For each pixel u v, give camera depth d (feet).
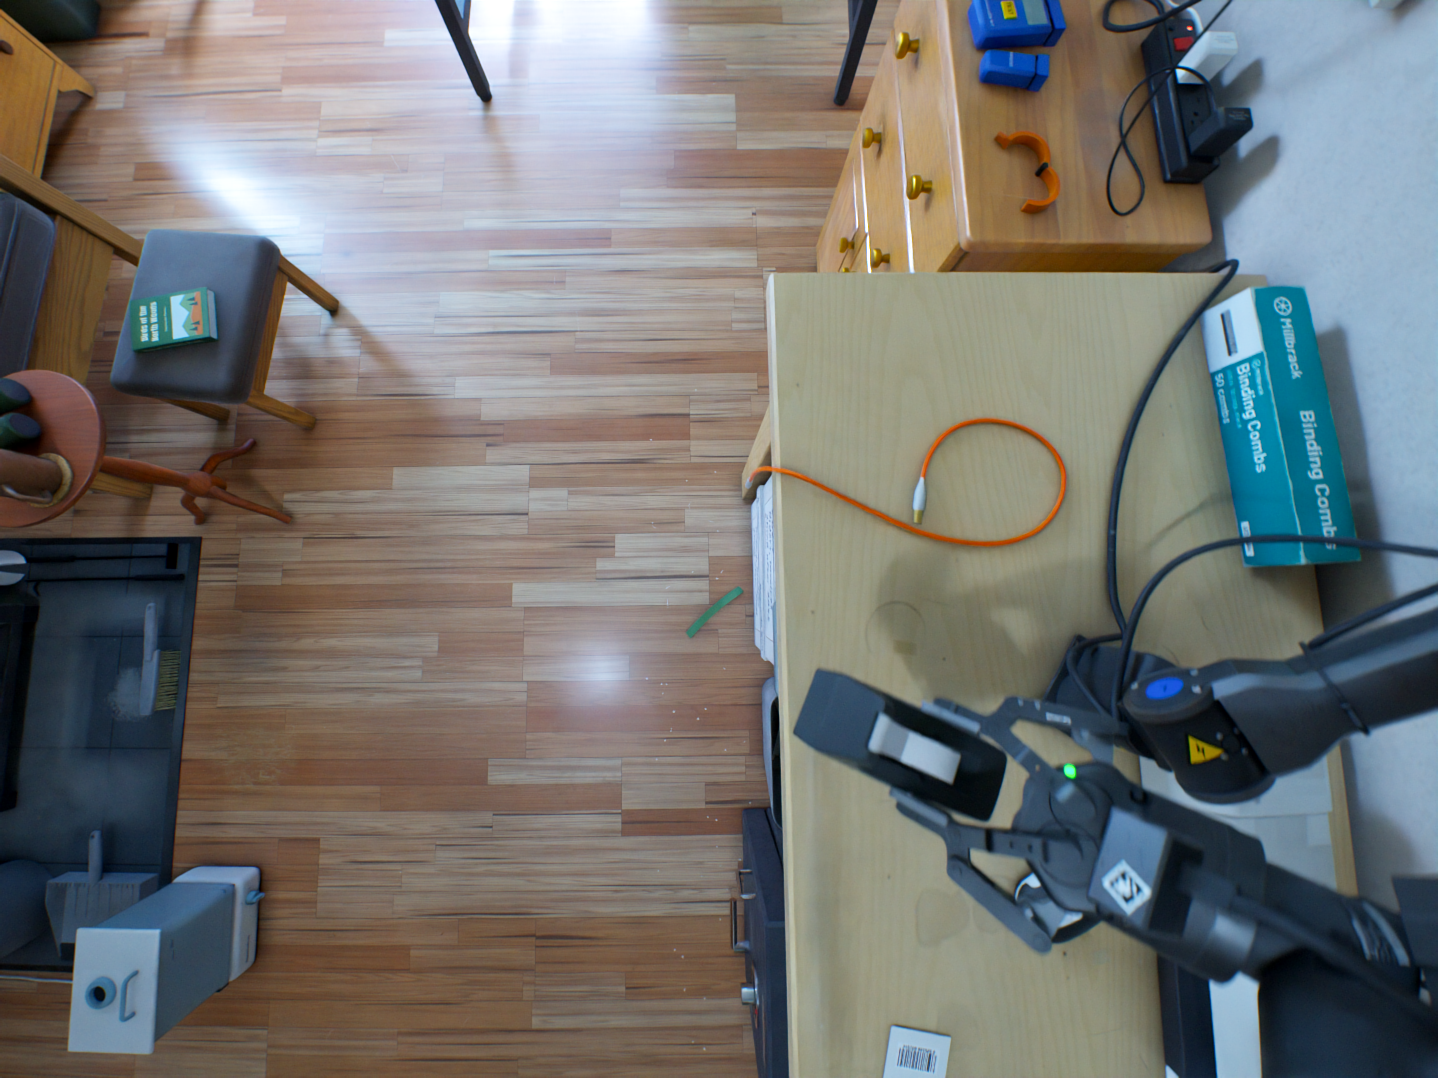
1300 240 1.896
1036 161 2.201
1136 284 1.955
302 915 4.357
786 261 5.140
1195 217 2.173
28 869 4.260
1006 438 1.875
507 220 5.181
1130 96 2.182
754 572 4.587
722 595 4.722
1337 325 1.789
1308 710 1.182
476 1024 4.259
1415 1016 0.592
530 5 5.507
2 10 5.068
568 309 5.064
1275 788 1.503
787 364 1.906
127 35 5.450
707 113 5.347
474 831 4.454
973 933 1.664
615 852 4.439
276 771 4.506
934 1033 1.626
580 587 4.725
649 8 5.508
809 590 1.803
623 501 4.827
